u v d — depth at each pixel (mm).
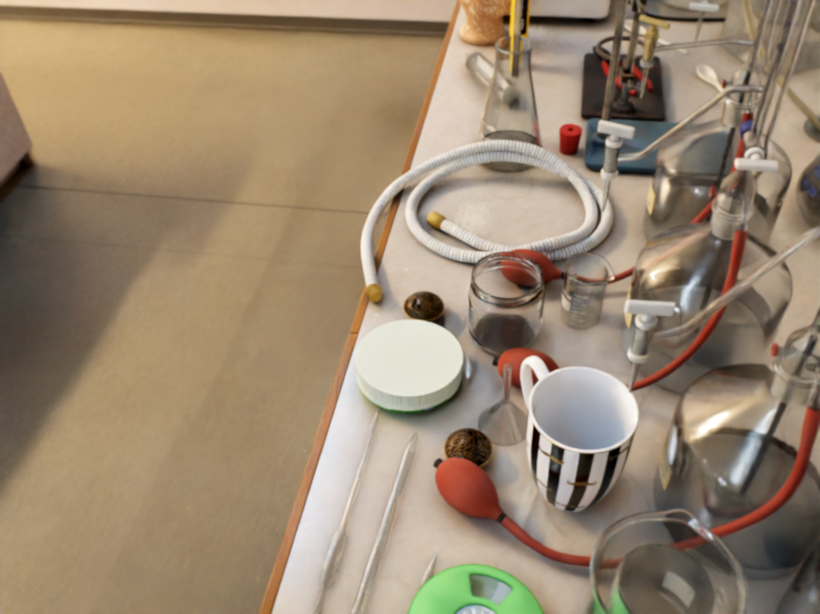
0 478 1804
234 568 1620
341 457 830
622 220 1087
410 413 867
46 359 2063
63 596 1594
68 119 2925
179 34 3387
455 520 772
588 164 1165
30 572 1635
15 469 1820
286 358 2026
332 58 3169
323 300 2173
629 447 700
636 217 1090
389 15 3248
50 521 1718
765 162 698
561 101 1316
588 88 1316
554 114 1288
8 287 2272
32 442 1873
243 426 1878
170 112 2927
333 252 2316
